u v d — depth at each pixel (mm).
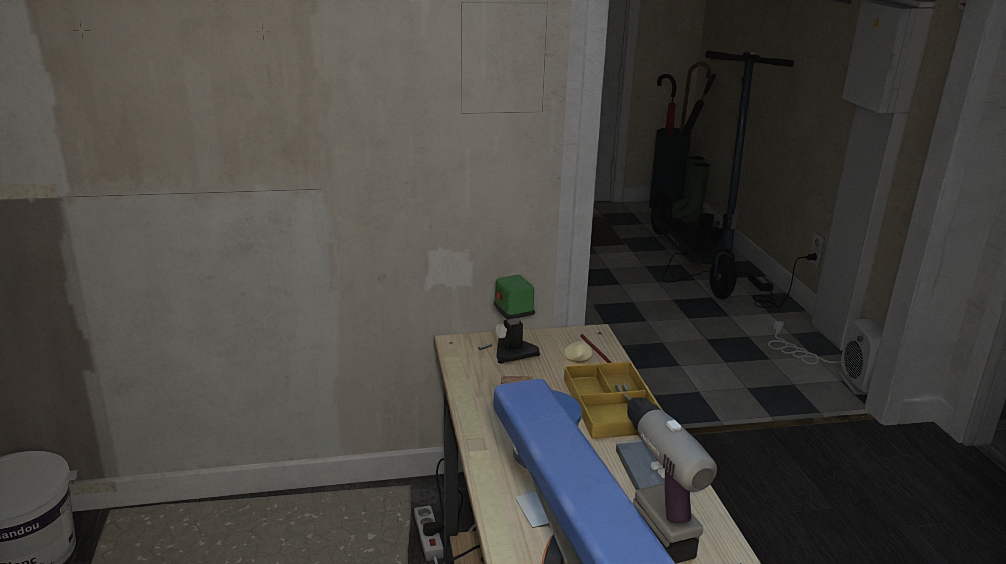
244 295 2401
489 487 1476
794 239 4049
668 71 5011
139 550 2431
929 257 2824
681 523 1295
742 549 1354
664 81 5032
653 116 5112
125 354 2410
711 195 4939
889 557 2482
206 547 2445
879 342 3171
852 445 2983
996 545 2546
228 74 2145
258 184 2276
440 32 2197
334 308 2469
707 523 1408
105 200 2221
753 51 4355
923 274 2849
